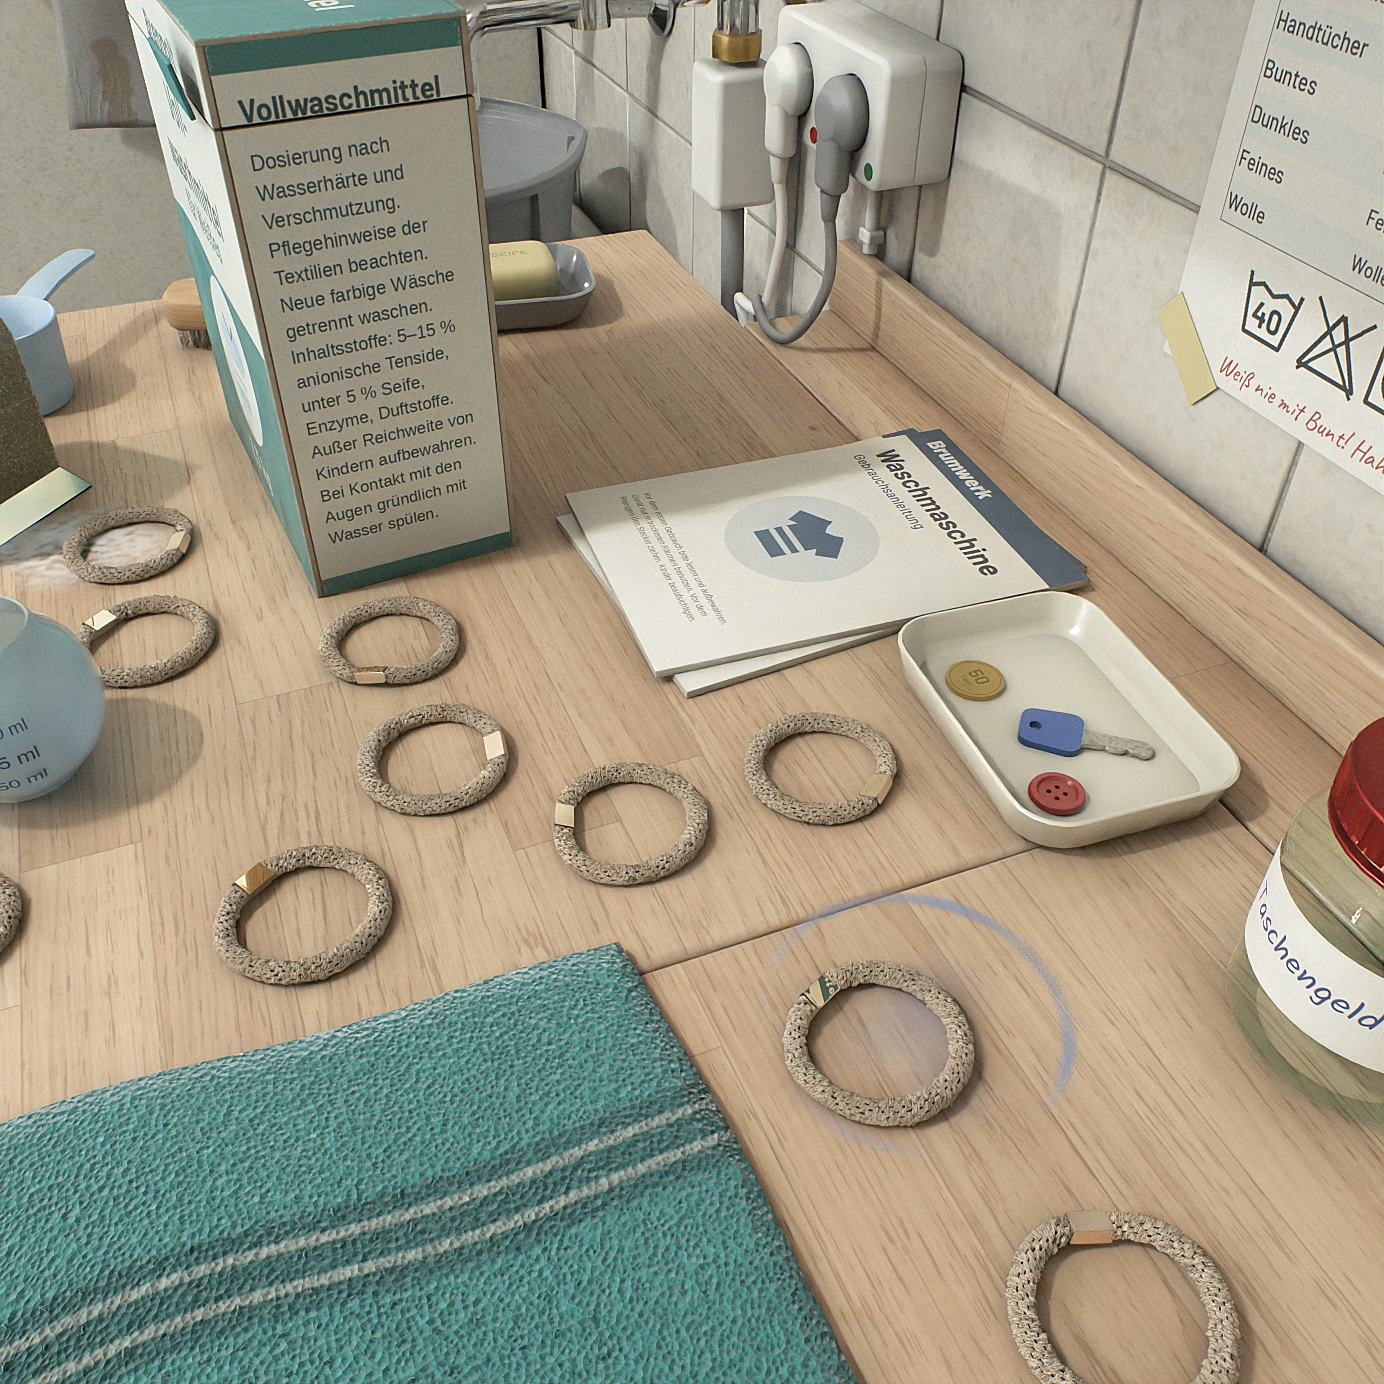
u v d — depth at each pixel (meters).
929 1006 0.418
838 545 0.612
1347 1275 0.355
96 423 0.714
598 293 0.849
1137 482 0.588
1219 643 0.563
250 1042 0.410
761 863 0.469
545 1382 0.329
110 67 1.117
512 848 0.474
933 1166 0.379
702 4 0.773
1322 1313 0.347
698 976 0.430
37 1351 0.334
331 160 0.481
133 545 0.623
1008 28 0.624
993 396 0.679
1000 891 0.459
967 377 0.698
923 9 0.685
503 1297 0.345
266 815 0.486
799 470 0.664
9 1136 0.379
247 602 0.588
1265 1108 0.394
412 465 0.572
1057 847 0.470
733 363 0.773
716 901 0.455
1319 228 0.482
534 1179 0.370
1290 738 0.522
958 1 0.655
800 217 0.876
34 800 0.491
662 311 0.829
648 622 0.565
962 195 0.693
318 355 0.523
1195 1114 0.392
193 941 0.440
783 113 0.734
